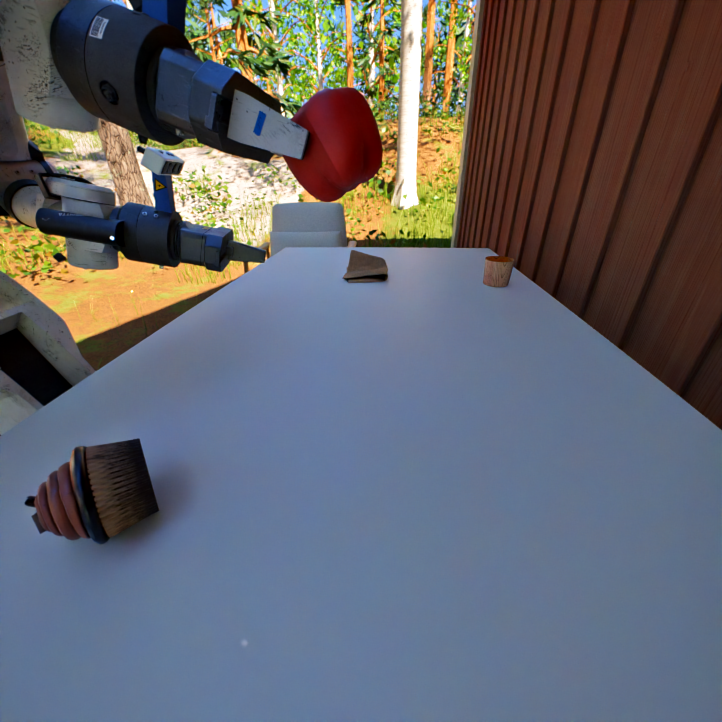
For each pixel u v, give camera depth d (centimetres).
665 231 46.8
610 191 59.5
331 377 38.4
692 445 27.8
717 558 19.3
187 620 17.1
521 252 104.9
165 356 43.5
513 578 18.8
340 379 38.0
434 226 431.3
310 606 17.7
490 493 24.0
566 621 16.8
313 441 29.1
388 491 24.4
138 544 20.8
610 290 60.7
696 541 20.3
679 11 44.5
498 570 19.2
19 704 14.0
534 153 97.6
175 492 24.4
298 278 76.5
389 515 22.6
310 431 30.3
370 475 25.7
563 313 55.3
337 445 28.6
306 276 78.0
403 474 25.7
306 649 16.0
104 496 18.7
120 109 25.1
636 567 19.1
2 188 51.7
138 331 239.9
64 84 26.1
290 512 22.9
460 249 104.6
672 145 46.7
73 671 15.1
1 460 27.2
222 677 15.1
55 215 41.0
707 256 41.0
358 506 23.3
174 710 14.0
